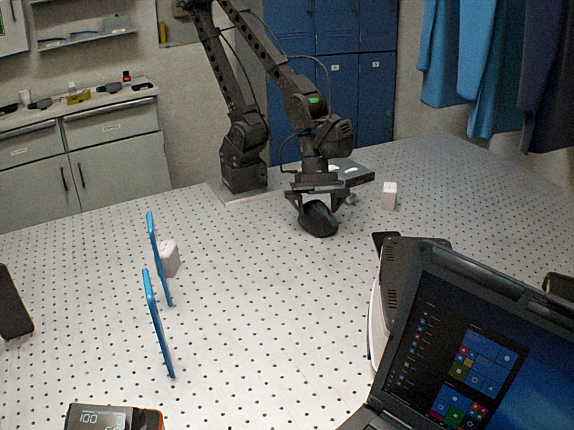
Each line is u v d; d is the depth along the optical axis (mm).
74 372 566
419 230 901
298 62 2181
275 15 2001
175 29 2219
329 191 869
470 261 369
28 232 939
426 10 1461
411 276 421
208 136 2624
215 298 729
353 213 976
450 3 1484
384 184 989
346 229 916
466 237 867
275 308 703
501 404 356
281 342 634
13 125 1637
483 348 368
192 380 567
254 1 2033
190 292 744
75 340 628
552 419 313
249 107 981
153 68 2270
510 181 1108
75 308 699
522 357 337
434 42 1533
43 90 2012
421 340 423
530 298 326
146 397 536
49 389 530
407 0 2229
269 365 593
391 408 463
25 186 1802
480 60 1310
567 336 299
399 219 945
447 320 397
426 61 1580
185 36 2266
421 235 883
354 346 624
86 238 911
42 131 1739
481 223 915
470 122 1487
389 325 502
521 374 338
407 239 661
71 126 1802
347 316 679
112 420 413
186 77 2387
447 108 2228
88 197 1993
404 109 2567
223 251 857
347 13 2173
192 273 794
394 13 2307
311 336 643
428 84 1651
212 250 861
